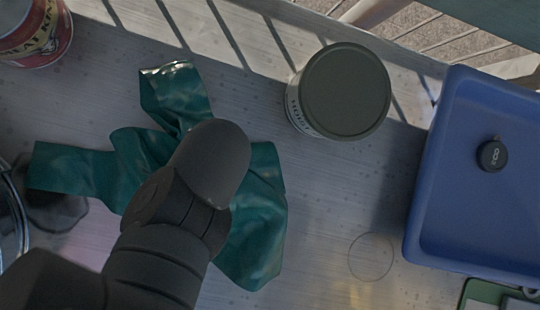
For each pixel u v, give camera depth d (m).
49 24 0.328
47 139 0.384
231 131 0.144
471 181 0.506
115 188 0.370
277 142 0.442
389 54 0.471
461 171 0.501
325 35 0.450
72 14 0.383
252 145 0.416
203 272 0.127
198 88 0.389
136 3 0.397
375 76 0.377
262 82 0.434
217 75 0.422
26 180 0.369
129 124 0.402
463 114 0.497
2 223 0.325
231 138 0.143
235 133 0.145
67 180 0.378
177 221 0.125
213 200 0.135
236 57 0.426
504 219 0.522
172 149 0.393
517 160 0.522
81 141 0.392
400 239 0.489
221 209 0.141
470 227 0.509
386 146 0.477
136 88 0.402
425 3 0.392
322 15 0.448
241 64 0.427
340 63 0.367
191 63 0.387
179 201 0.126
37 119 0.381
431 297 0.505
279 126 0.442
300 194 0.453
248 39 0.428
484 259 0.492
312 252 0.460
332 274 0.468
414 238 0.437
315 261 0.462
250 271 0.390
